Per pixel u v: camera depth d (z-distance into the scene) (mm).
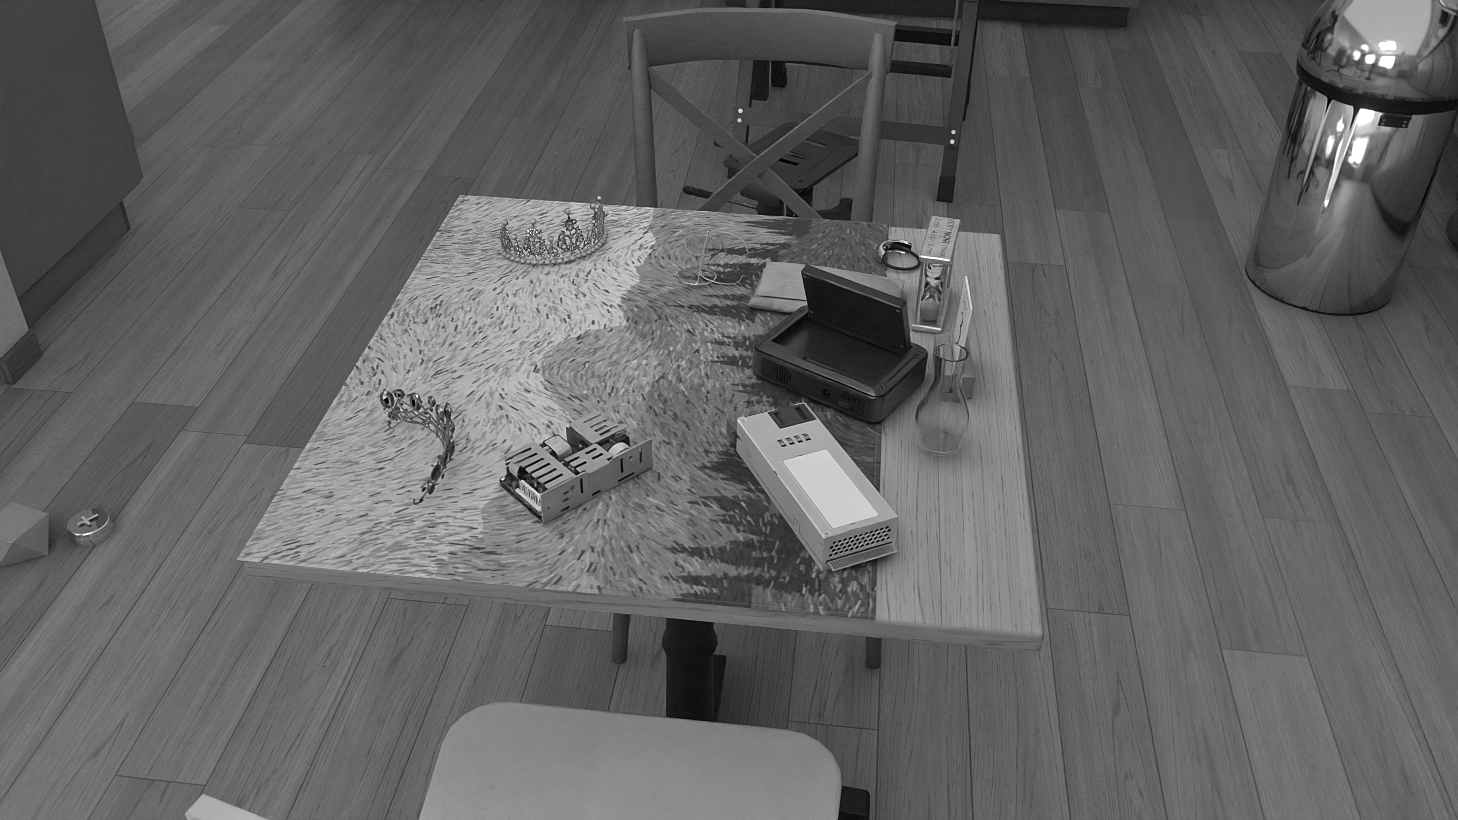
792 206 2031
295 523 1187
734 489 1232
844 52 1923
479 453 1272
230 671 2020
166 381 2641
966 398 1356
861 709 1973
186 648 2058
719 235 1630
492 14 4365
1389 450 2503
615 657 2036
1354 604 2166
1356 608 2158
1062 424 2558
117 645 2061
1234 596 2178
